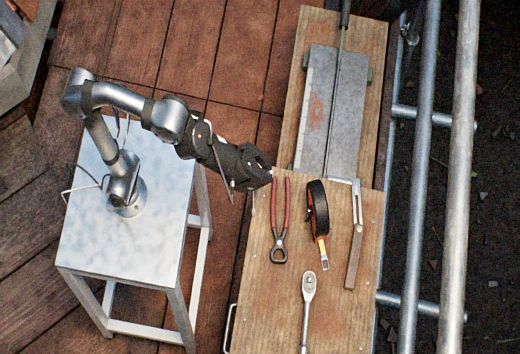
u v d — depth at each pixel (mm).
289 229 1885
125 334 2387
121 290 2553
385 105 2547
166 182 1941
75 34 2921
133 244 1881
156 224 1900
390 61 2609
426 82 2028
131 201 1880
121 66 2869
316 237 1824
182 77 2850
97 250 1876
